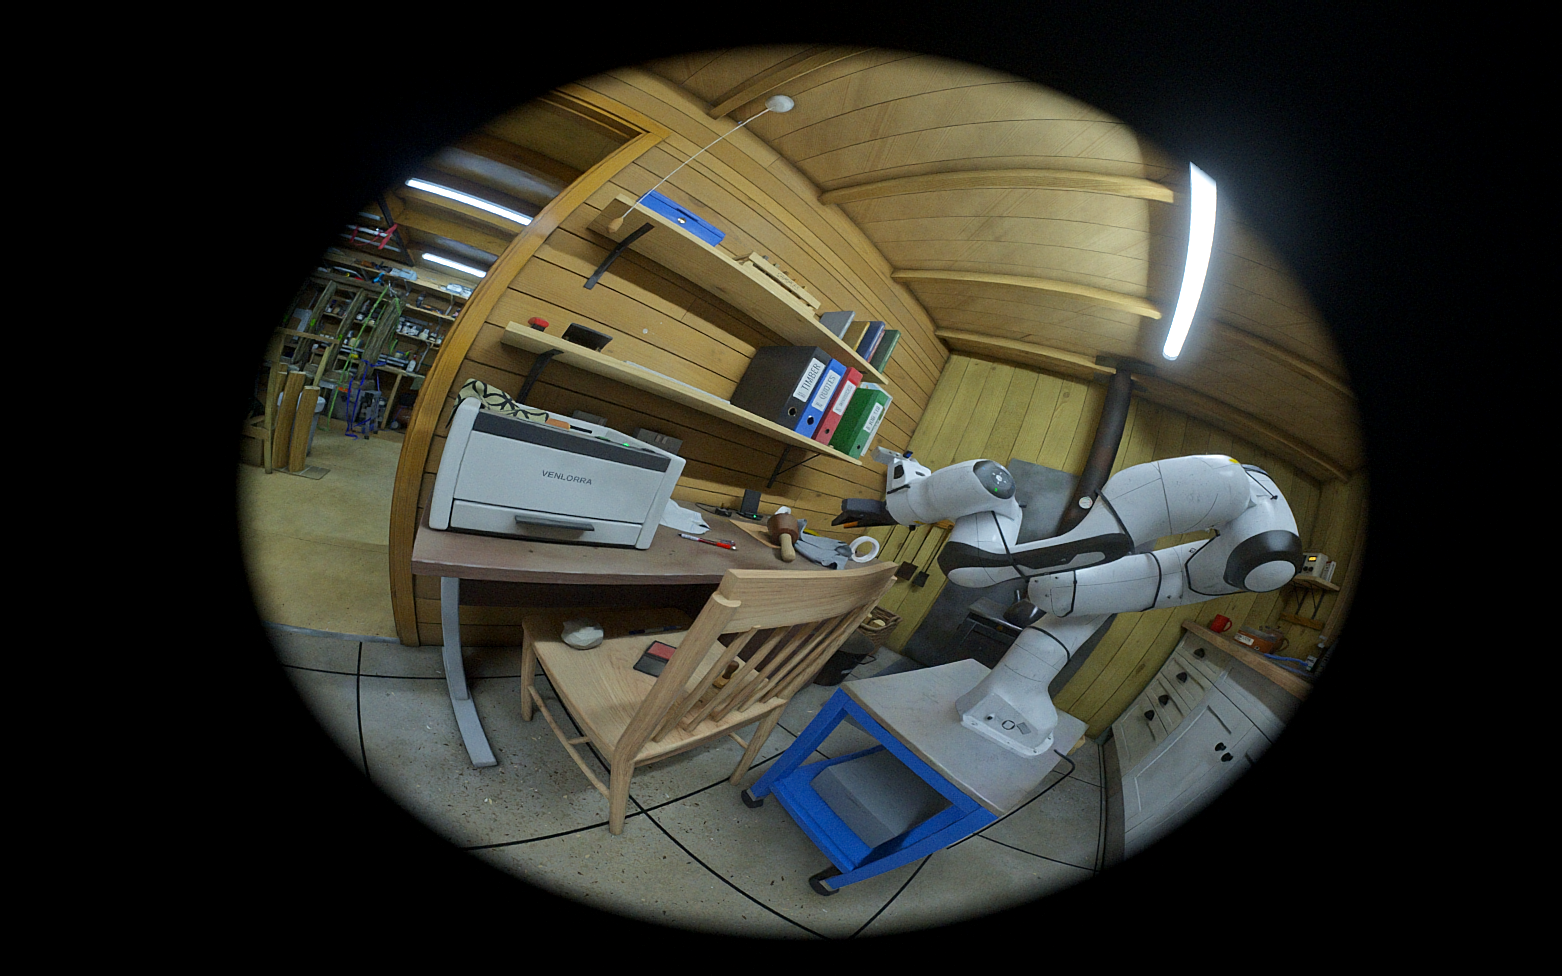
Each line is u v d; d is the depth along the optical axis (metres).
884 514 0.589
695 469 1.177
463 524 0.350
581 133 0.505
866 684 0.559
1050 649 0.456
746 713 0.549
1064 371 1.634
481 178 0.712
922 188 0.706
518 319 0.600
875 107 0.394
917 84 0.255
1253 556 0.183
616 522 0.533
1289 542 0.148
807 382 1.012
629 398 0.912
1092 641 1.280
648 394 0.947
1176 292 0.605
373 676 0.385
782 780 0.550
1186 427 1.204
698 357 1.003
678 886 0.234
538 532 0.437
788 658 1.005
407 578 0.572
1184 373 0.957
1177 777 0.343
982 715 0.468
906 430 2.084
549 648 0.519
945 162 0.575
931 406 2.131
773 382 1.042
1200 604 1.004
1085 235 0.631
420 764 0.255
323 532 0.658
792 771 0.560
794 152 0.706
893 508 0.540
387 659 0.473
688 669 0.298
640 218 0.526
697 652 0.293
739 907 0.199
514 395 0.683
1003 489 0.418
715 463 1.226
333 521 0.756
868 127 0.498
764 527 1.173
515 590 0.710
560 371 0.741
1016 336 1.552
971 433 1.949
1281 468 0.804
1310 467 0.632
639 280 0.756
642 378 0.676
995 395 1.898
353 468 1.222
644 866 0.271
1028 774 0.317
